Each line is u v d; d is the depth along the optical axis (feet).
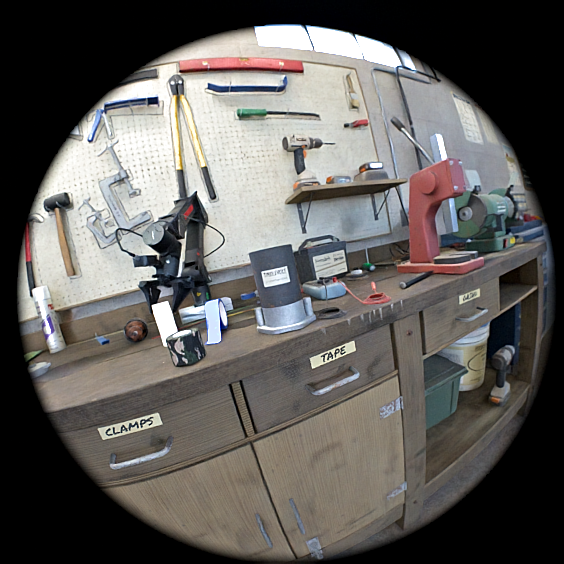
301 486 1.643
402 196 4.470
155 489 1.278
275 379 1.485
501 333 4.062
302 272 3.325
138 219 2.876
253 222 3.506
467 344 3.270
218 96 3.152
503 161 5.963
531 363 3.013
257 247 3.560
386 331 1.766
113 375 1.349
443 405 3.003
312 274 3.094
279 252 1.419
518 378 3.260
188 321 2.493
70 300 2.754
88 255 2.793
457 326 2.076
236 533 1.495
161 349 1.711
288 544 1.673
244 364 1.303
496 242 2.648
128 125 2.785
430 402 2.888
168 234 1.930
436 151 1.987
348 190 3.538
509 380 3.348
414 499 2.178
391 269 3.095
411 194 2.337
